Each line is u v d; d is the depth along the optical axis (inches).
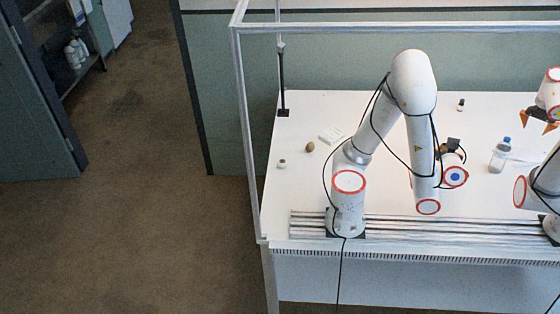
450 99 85.14
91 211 105.55
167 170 115.97
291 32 38.88
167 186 111.19
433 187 51.79
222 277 89.47
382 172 69.88
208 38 87.00
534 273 76.77
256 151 106.81
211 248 95.33
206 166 111.69
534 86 88.53
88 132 130.94
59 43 156.50
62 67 147.59
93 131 131.23
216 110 99.17
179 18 84.53
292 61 89.03
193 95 96.77
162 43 176.38
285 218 63.24
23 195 110.95
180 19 84.65
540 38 81.55
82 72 144.27
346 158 57.45
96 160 120.52
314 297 75.03
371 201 65.09
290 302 84.41
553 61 84.49
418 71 45.93
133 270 91.76
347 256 59.25
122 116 136.79
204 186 110.59
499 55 84.53
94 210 105.77
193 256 93.88
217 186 110.38
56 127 104.34
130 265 92.78
